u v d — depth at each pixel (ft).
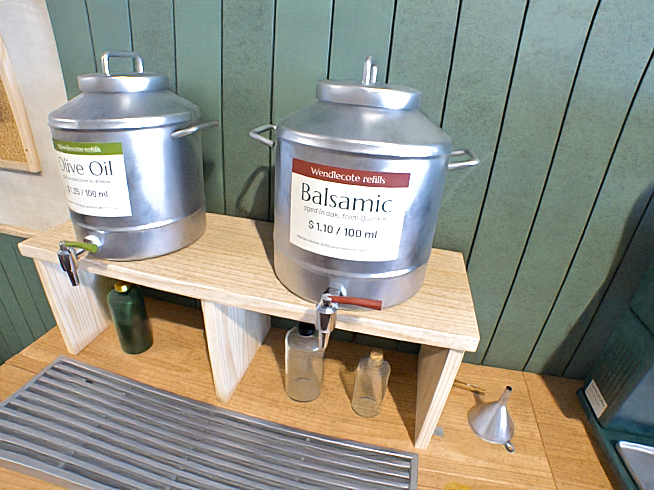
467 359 2.618
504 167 1.975
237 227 2.321
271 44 1.937
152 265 1.823
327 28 1.842
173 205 1.837
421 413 2.000
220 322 1.905
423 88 1.885
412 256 1.566
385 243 1.458
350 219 1.401
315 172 1.365
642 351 1.788
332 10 1.807
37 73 2.435
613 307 2.190
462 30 1.711
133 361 2.373
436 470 1.852
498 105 1.837
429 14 1.710
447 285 1.883
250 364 2.488
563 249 2.103
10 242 3.312
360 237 1.431
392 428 2.099
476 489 1.755
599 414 2.037
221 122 2.212
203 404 2.019
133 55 1.736
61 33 2.137
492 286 2.316
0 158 2.836
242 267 1.886
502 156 1.951
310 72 1.968
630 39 1.560
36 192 2.970
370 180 1.324
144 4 1.956
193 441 1.792
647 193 1.846
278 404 2.201
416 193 1.406
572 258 2.135
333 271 1.520
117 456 1.723
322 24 1.837
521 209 2.057
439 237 2.247
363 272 1.510
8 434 1.764
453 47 1.858
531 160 1.923
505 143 1.916
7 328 4.061
